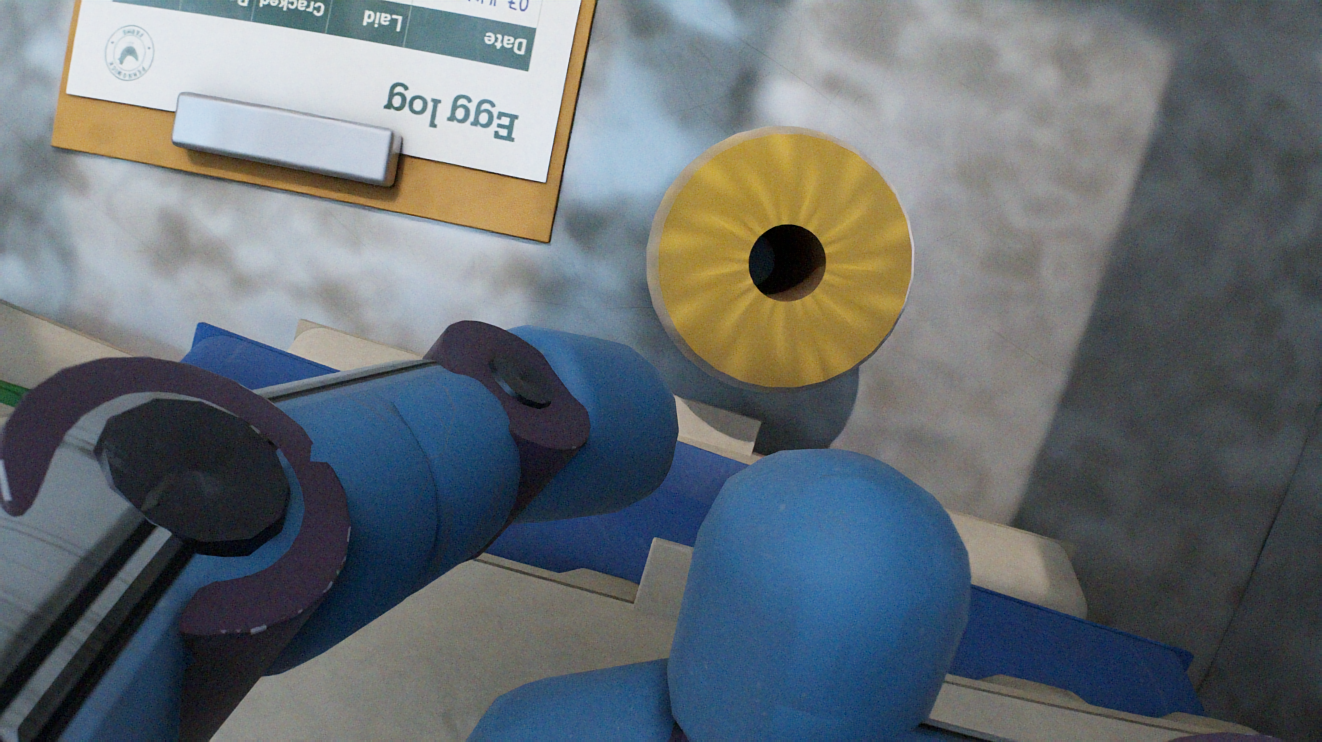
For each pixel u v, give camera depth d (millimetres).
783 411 314
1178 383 311
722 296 219
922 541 51
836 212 216
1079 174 301
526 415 65
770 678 51
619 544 177
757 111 300
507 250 308
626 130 302
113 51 295
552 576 137
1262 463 314
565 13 291
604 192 305
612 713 63
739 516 55
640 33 297
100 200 308
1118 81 296
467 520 56
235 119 288
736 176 215
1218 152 299
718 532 55
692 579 59
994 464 316
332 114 297
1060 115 298
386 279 310
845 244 217
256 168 302
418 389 57
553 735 63
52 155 306
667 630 131
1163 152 299
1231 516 317
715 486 205
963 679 140
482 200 302
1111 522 318
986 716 130
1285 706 278
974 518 282
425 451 53
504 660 116
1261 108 296
